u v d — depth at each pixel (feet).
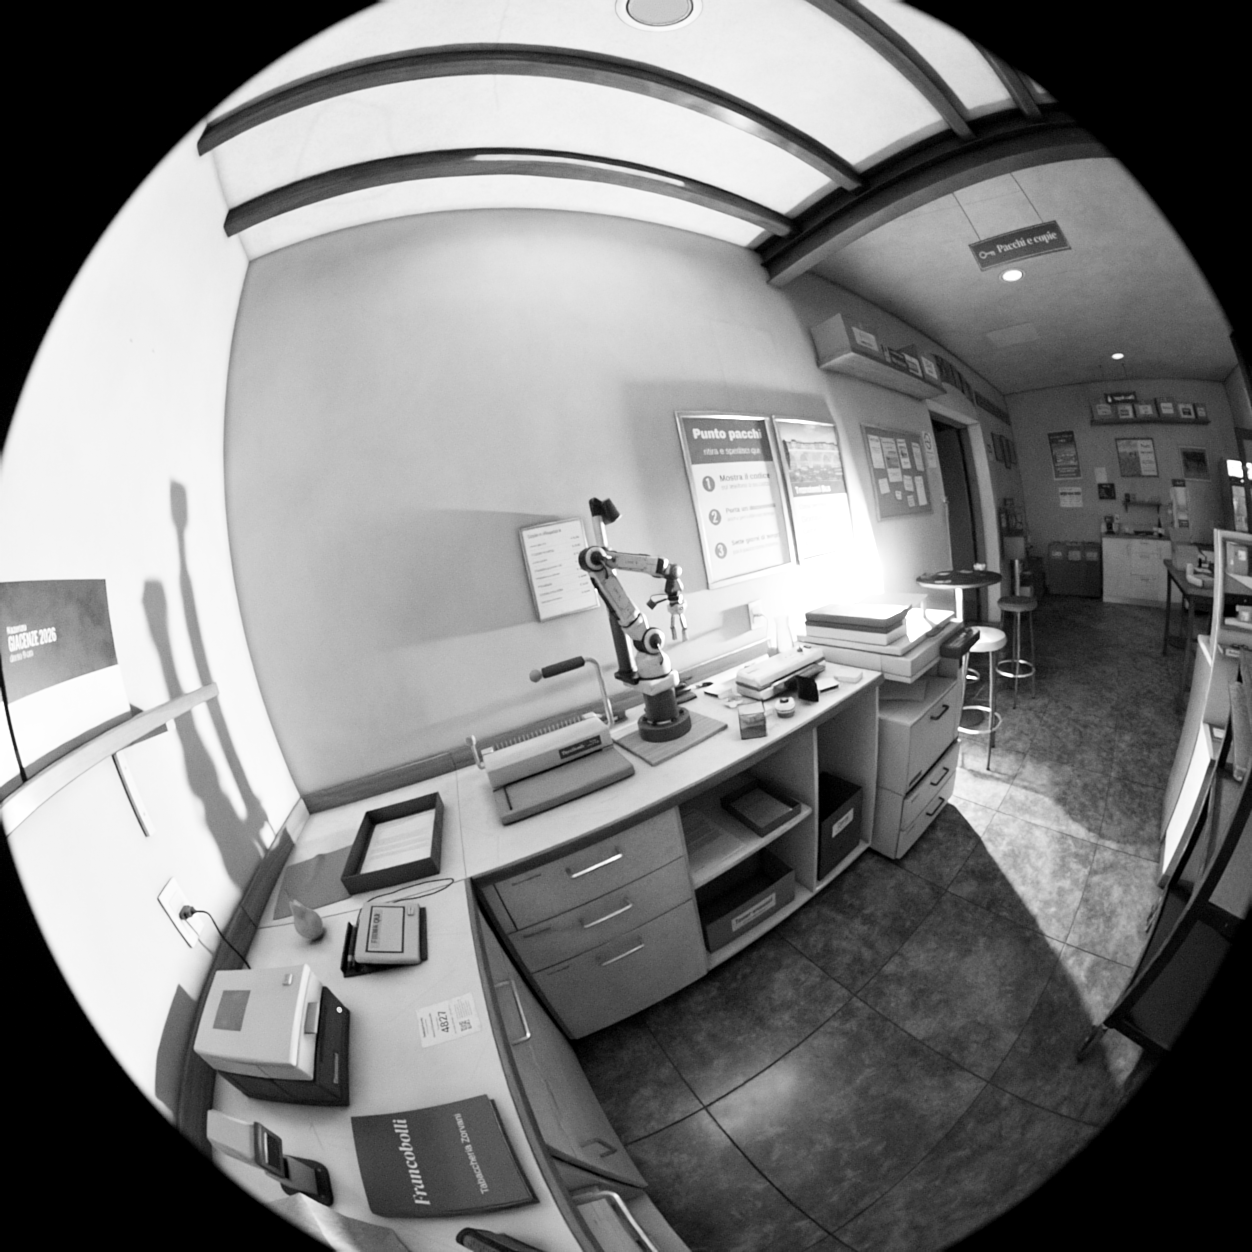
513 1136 0.734
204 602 2.288
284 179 1.194
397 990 1.449
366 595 3.679
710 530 5.441
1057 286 3.640
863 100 1.394
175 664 1.730
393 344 3.394
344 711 3.647
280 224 1.835
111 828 0.619
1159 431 5.381
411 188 2.535
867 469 7.062
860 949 3.606
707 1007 3.468
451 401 3.827
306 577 3.344
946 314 7.034
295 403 2.981
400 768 3.921
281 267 2.351
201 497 2.240
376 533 3.660
